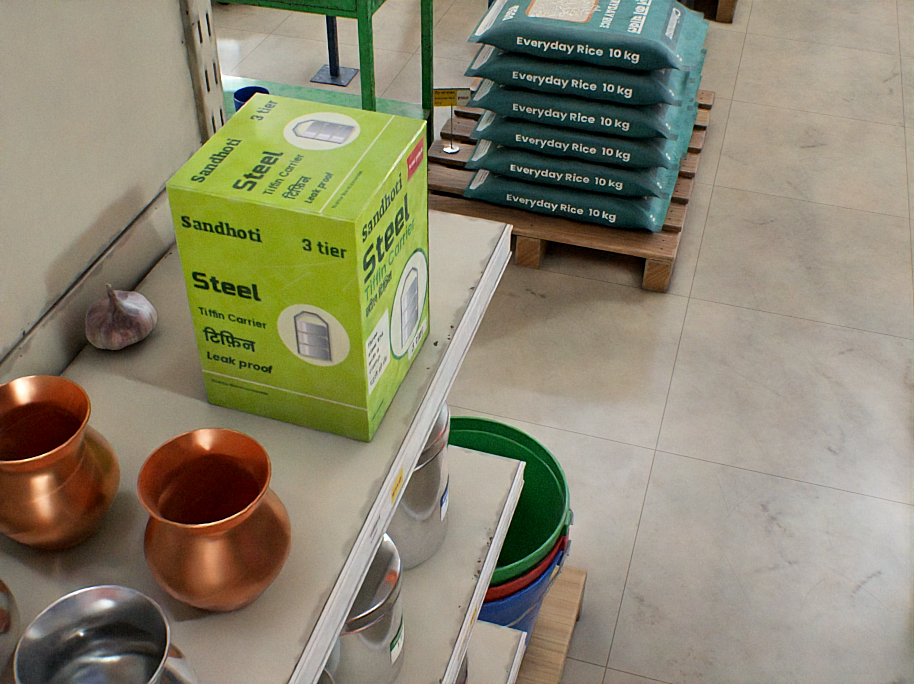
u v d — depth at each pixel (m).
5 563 0.719
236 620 0.687
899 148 3.512
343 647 0.933
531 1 2.721
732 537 2.249
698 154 3.266
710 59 4.006
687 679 1.988
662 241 2.866
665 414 2.534
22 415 0.721
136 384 0.858
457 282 0.965
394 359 0.826
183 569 0.644
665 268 2.840
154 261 0.993
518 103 2.739
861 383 2.622
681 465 2.408
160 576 0.655
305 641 0.676
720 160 3.436
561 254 3.029
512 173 2.883
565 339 2.743
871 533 2.258
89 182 0.864
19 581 0.708
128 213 0.932
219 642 0.674
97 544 0.733
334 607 0.699
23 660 0.551
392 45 4.072
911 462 2.418
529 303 2.856
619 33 2.577
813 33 4.203
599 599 2.127
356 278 0.707
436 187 3.081
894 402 2.570
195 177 0.715
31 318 0.824
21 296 0.807
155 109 0.940
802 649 2.038
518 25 2.619
